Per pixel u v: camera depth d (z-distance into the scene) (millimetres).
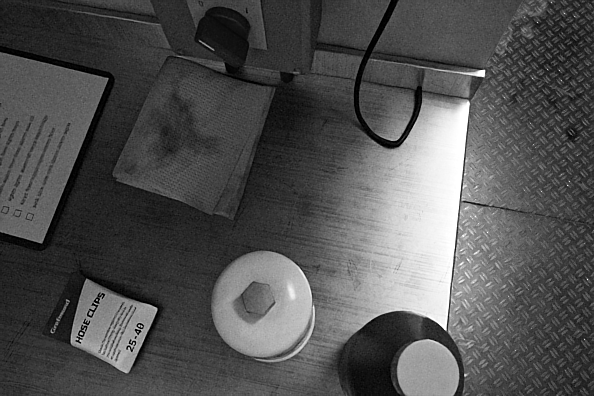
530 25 1672
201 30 437
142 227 588
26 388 541
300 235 582
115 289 569
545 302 1420
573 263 1450
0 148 615
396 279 566
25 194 597
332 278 568
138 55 652
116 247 582
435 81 605
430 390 320
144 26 615
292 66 515
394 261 572
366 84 635
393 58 588
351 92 632
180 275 572
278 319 420
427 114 622
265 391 536
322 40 593
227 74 642
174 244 582
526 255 1458
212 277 570
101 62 651
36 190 599
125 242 584
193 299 564
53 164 607
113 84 641
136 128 601
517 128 1570
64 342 553
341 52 591
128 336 540
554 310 1414
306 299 432
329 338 550
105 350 534
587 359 1376
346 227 584
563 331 1398
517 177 1525
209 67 646
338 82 636
